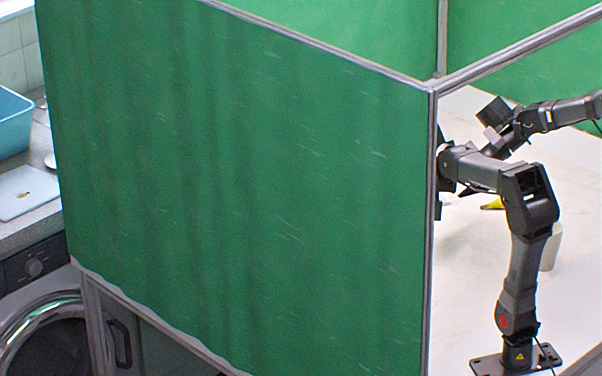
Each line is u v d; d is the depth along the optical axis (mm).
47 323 3247
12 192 3228
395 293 2200
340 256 2284
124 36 2529
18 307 3216
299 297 2425
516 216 2441
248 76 2273
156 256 2761
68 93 2779
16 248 3140
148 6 2426
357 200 2186
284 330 2509
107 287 3008
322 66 2116
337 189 2217
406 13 3639
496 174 2486
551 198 2452
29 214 3143
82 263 3028
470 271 2967
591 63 3423
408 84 1994
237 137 2377
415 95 1984
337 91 2118
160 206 2667
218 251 2574
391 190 2107
